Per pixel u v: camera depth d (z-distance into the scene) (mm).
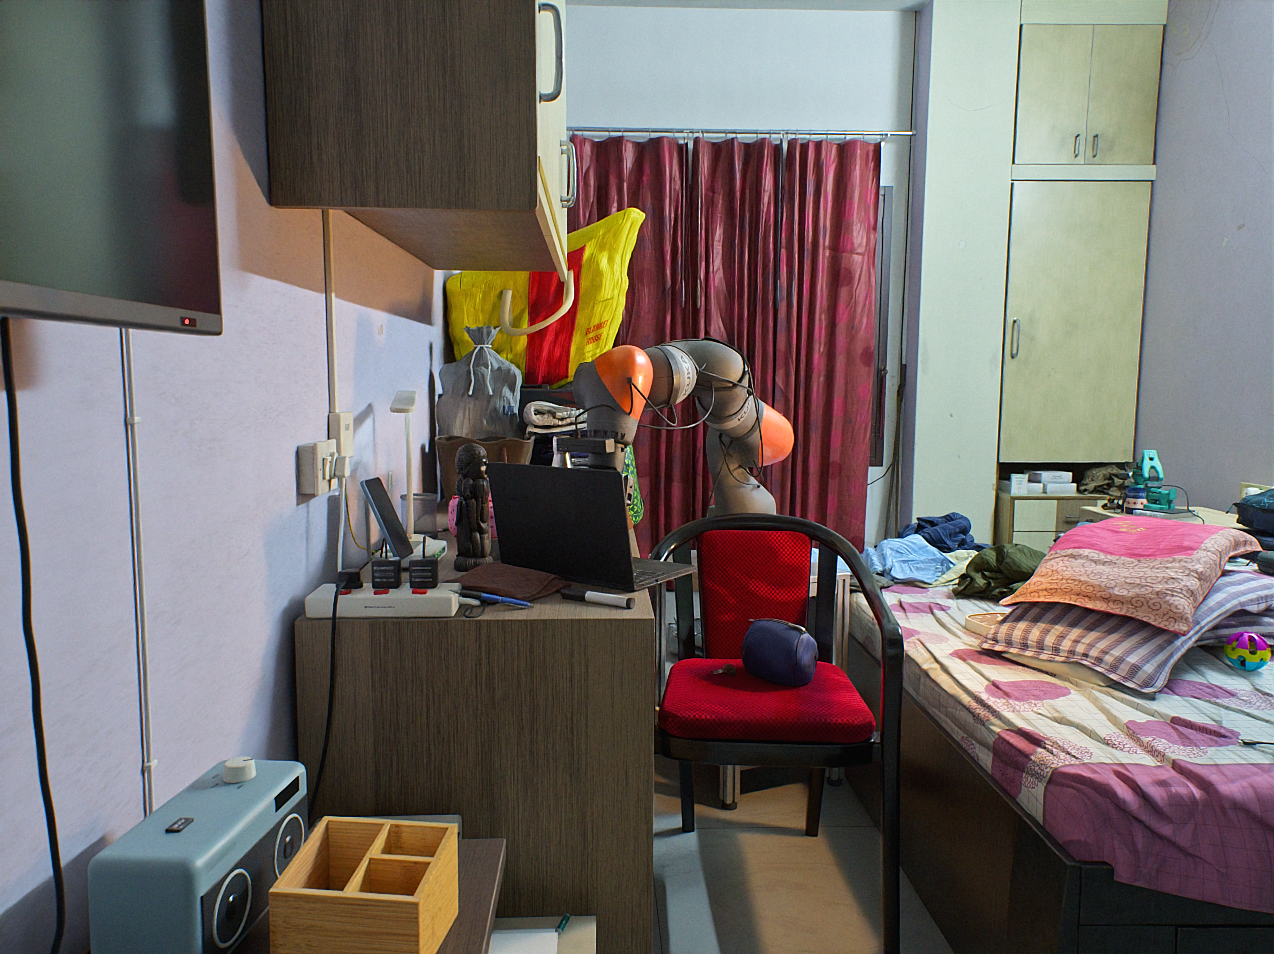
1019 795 1673
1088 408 4864
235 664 1240
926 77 4697
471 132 1365
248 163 1290
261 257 1336
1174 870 1453
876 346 4969
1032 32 4651
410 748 1458
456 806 1471
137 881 773
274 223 1391
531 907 1494
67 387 851
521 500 1711
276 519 1395
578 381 1942
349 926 808
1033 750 1651
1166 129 4668
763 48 4787
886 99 4840
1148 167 4745
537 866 1487
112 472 928
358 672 1442
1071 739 1673
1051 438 4873
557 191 2085
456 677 1449
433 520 2178
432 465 2713
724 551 2270
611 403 1895
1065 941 1464
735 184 4675
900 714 1814
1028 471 5008
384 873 853
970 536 3313
